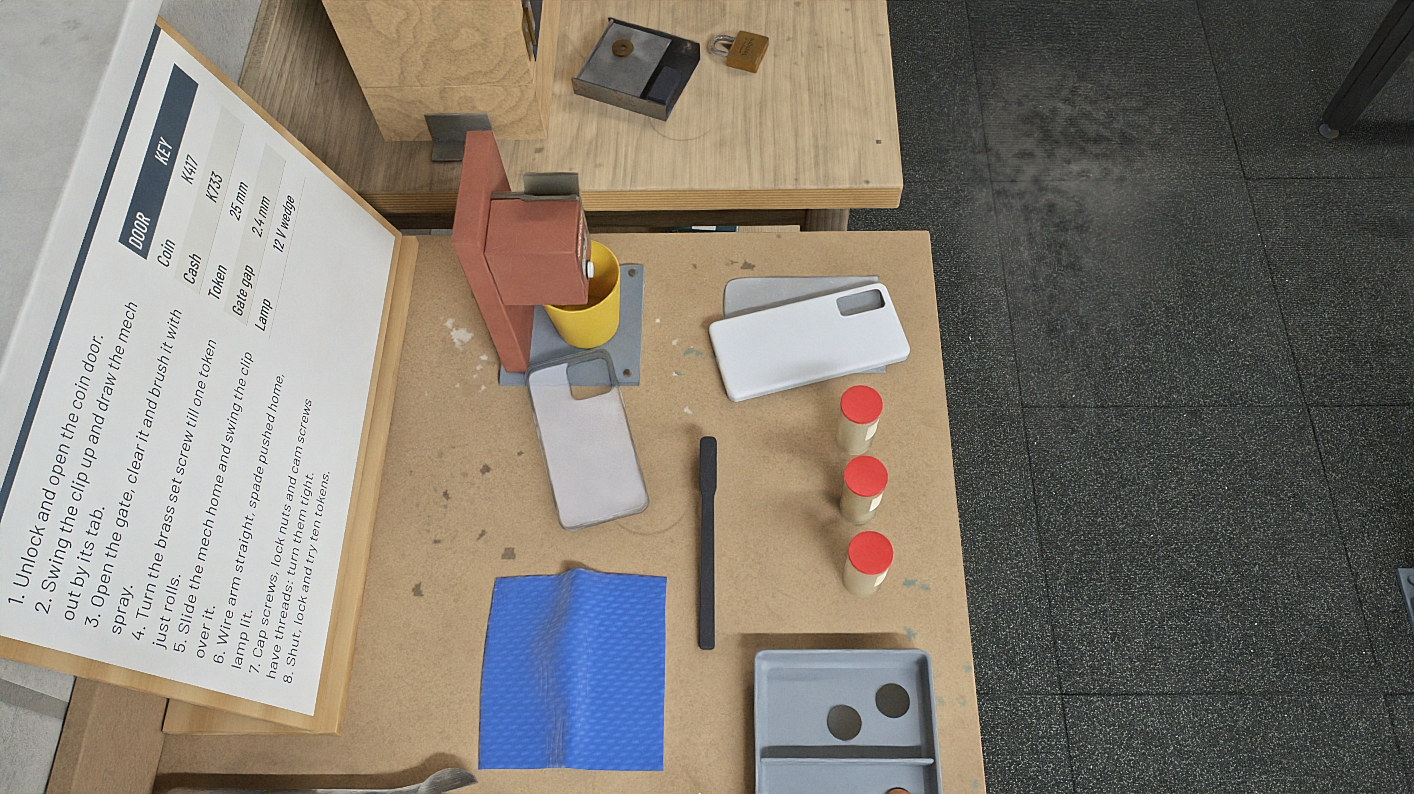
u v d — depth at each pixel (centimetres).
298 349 81.5
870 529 84.5
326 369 84.2
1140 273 200.3
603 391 90.8
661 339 92.9
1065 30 228.4
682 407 89.9
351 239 89.7
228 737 78.6
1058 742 162.8
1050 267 201.4
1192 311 196.3
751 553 83.9
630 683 79.5
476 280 78.2
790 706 78.1
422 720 78.8
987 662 168.5
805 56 107.2
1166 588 173.1
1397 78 220.0
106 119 41.3
